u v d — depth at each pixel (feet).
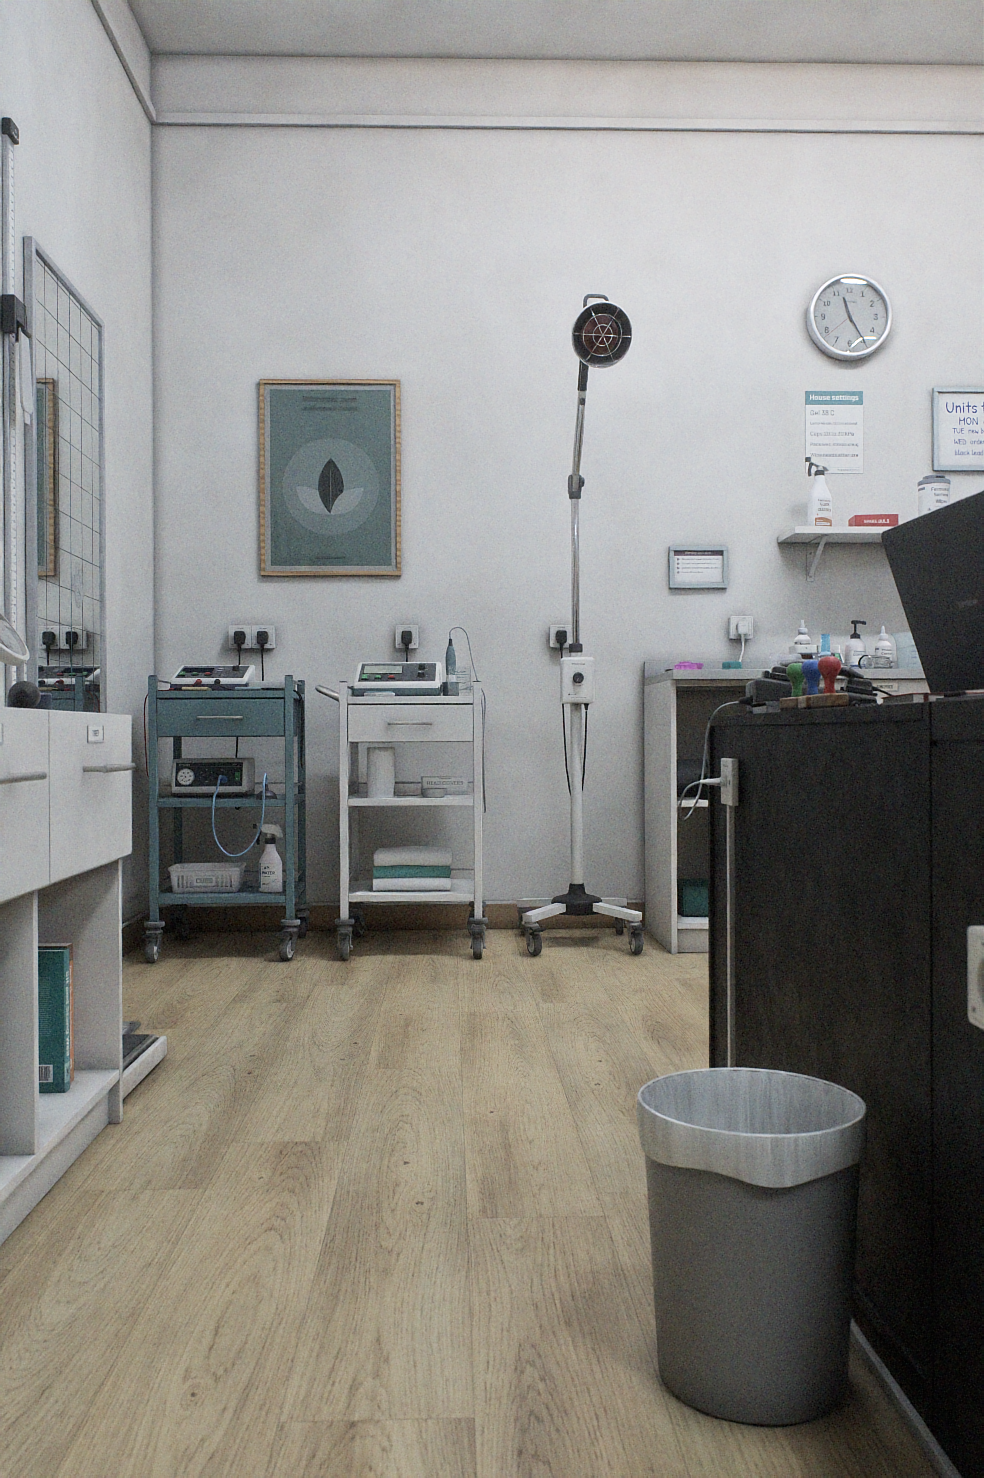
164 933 13.885
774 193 14.182
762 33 13.581
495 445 14.087
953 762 3.634
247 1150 6.607
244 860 14.010
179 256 13.962
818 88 14.195
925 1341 3.871
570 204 14.106
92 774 6.345
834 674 5.245
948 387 14.195
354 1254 5.277
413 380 14.054
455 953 12.524
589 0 12.954
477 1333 4.575
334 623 14.034
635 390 14.138
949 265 14.252
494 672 14.096
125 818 6.987
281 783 13.412
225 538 13.990
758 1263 3.911
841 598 14.224
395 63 14.035
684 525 14.162
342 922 12.195
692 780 13.183
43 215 10.192
